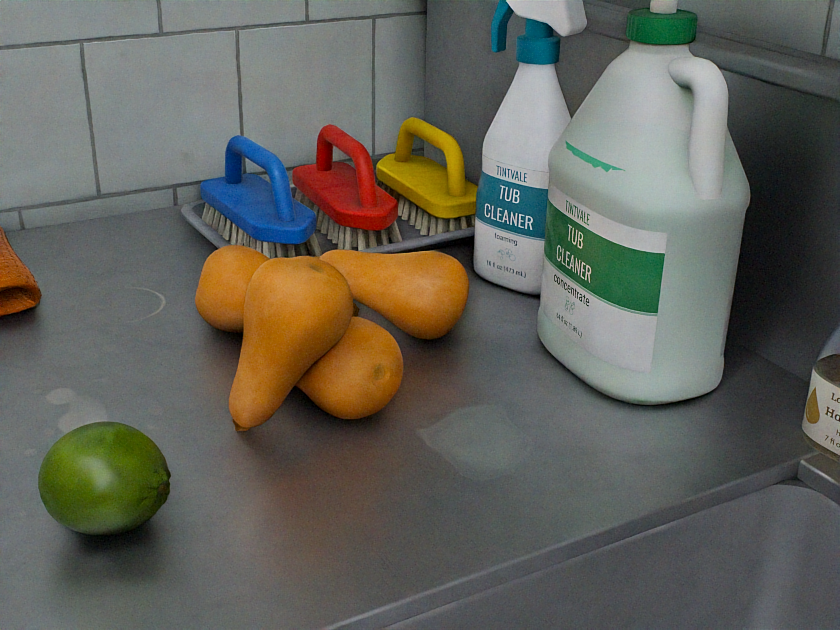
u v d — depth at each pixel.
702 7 0.821
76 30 0.996
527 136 0.850
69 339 0.815
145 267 0.941
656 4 0.686
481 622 0.591
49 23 0.982
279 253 0.930
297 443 0.689
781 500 0.684
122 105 1.044
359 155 0.954
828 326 0.746
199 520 0.614
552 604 0.616
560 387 0.760
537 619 0.614
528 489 0.647
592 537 0.610
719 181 0.675
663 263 0.688
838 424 0.665
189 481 0.648
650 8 0.692
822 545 0.678
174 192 1.104
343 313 0.651
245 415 0.679
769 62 0.711
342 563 0.581
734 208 0.687
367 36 1.143
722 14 0.805
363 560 0.584
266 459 0.671
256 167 1.138
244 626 0.536
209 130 1.097
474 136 1.103
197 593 0.558
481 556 0.589
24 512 0.618
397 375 0.704
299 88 1.127
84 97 1.023
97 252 0.970
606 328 0.727
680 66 0.672
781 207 0.762
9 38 0.970
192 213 1.013
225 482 0.648
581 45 0.922
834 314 0.739
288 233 0.913
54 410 0.721
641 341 0.714
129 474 0.571
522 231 0.877
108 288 0.900
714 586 0.690
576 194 0.729
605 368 0.738
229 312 0.794
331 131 1.005
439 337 0.817
